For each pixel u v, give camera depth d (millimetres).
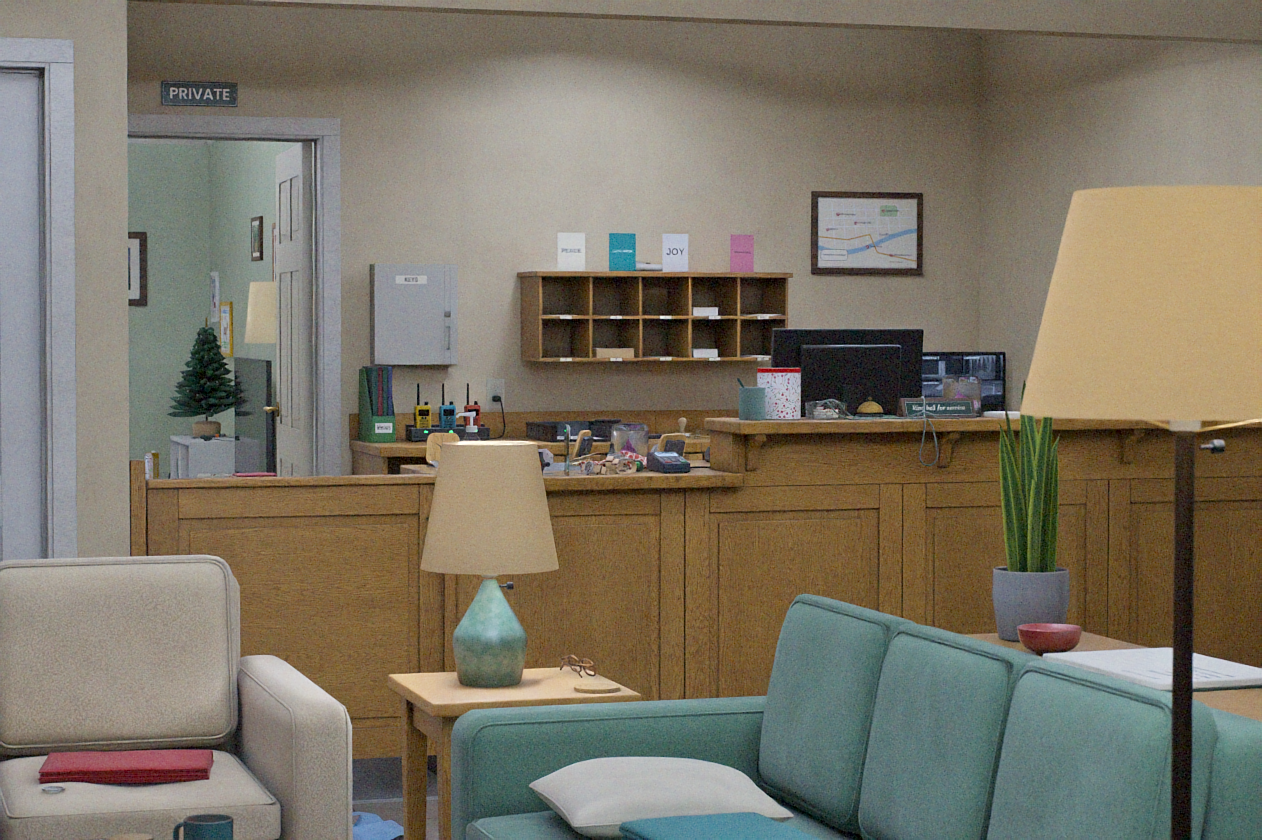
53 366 6907
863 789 4491
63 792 5017
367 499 7204
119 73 6938
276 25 9508
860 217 10222
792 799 4849
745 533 7547
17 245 6951
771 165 10116
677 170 10000
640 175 9955
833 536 7632
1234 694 4181
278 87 9519
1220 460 8010
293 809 5062
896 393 7976
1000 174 10205
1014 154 10082
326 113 9577
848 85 10202
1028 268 9974
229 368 13864
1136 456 7921
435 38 9691
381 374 9414
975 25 7693
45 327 6941
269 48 9504
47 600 5462
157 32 9378
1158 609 7969
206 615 5570
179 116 9407
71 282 6913
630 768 4652
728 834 4206
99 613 5494
